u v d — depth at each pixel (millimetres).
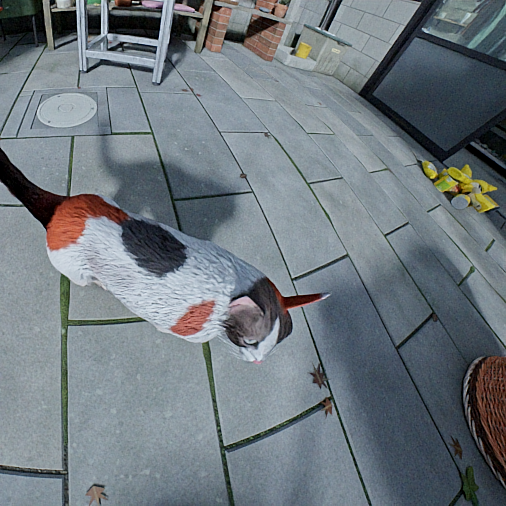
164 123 816
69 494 133
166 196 585
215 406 229
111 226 254
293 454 138
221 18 1326
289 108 979
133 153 700
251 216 529
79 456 177
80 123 807
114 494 134
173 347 320
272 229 497
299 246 447
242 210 545
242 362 279
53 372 285
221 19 1332
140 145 728
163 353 313
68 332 344
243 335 155
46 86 1018
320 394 196
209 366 285
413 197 510
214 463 156
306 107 1013
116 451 184
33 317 360
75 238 259
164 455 176
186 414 224
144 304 223
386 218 461
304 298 146
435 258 311
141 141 742
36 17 1761
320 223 489
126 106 893
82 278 299
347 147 765
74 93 964
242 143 749
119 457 177
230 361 285
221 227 511
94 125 804
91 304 388
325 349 255
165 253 233
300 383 222
